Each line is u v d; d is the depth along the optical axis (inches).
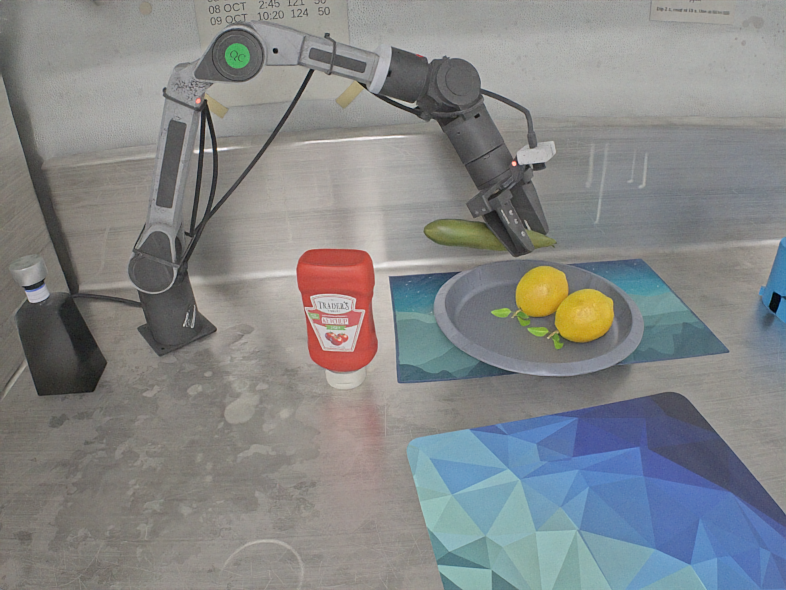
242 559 18.11
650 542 17.64
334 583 17.27
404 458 21.87
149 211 25.48
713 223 35.26
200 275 34.99
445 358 27.26
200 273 34.93
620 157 32.54
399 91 24.68
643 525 18.26
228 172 31.64
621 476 20.24
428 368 26.66
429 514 19.39
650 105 32.87
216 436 23.30
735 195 34.25
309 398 25.22
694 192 34.00
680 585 16.12
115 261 34.08
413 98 25.06
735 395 23.62
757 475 19.63
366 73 24.10
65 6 27.75
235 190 32.24
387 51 23.90
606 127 31.57
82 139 31.80
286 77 30.88
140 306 32.73
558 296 28.40
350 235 34.23
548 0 29.45
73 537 18.77
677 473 20.09
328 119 32.37
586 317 26.13
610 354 24.89
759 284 31.75
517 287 29.50
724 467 20.07
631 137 31.91
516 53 30.95
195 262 34.51
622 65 31.52
